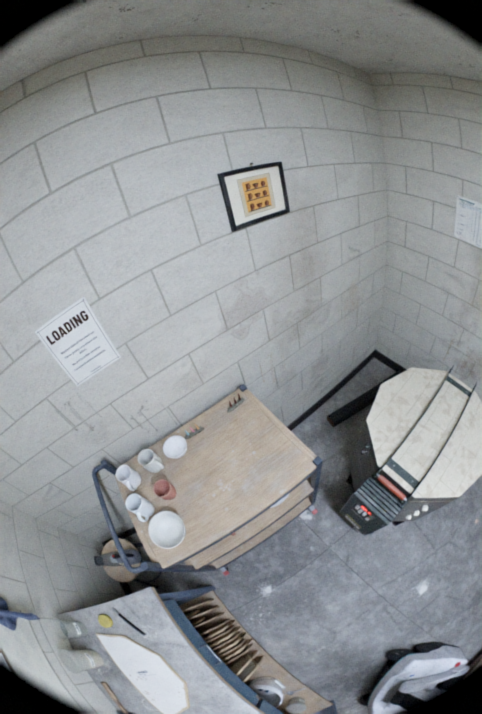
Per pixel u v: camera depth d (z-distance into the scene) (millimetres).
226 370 1252
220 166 725
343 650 643
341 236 1245
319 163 918
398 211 1309
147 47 290
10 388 646
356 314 1734
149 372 1002
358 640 675
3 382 619
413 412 1051
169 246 796
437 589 741
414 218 1237
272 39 396
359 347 2034
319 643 740
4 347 584
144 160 582
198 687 268
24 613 265
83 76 271
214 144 663
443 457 838
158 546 764
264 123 692
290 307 1291
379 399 1161
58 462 907
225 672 376
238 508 849
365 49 369
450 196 911
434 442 906
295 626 887
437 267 1291
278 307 1241
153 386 1047
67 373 780
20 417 713
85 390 859
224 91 538
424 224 1198
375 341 2203
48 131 343
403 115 766
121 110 432
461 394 1015
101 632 443
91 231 616
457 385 1057
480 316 1140
